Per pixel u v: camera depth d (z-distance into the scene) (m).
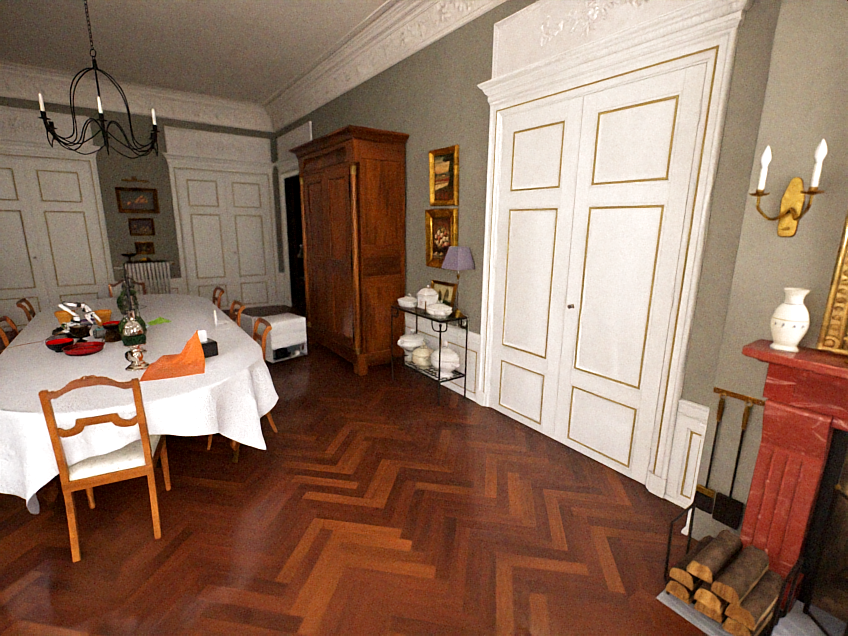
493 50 3.286
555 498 2.590
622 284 2.691
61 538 2.215
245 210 7.875
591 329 2.913
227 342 3.241
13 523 2.319
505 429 3.457
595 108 2.695
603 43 2.511
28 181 6.108
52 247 6.401
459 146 3.785
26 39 4.849
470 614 1.812
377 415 3.681
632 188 2.563
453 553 2.147
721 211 2.197
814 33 1.658
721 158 2.169
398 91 4.461
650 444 2.663
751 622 1.614
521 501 2.558
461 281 3.988
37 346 3.079
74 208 6.459
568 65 2.746
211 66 5.620
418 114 4.224
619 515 2.445
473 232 3.770
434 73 3.946
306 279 5.649
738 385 2.014
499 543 2.218
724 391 2.060
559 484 2.731
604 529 2.330
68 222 6.451
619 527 2.347
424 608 1.837
